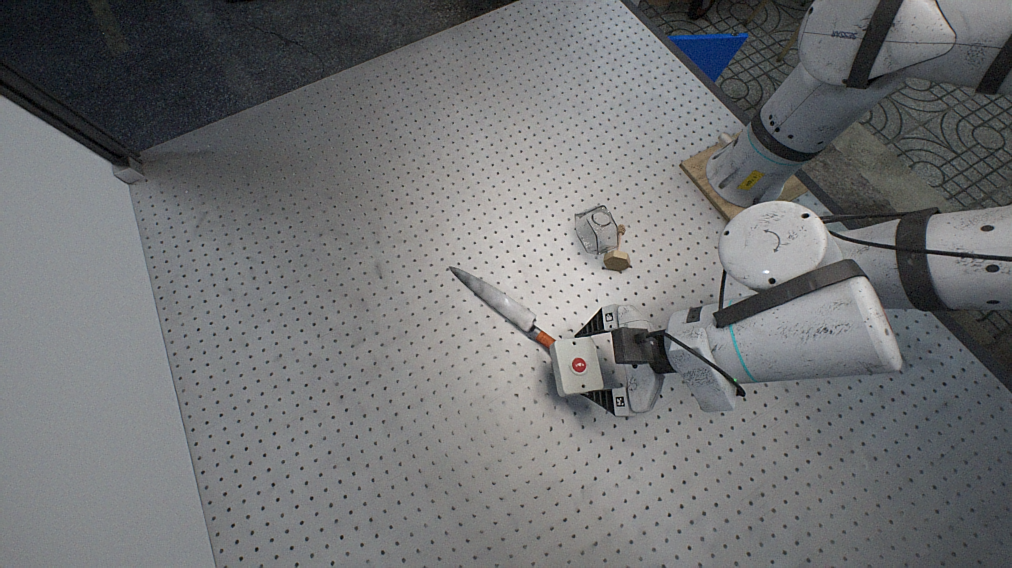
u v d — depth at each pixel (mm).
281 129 875
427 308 716
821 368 360
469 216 785
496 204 794
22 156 616
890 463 611
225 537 590
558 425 640
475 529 588
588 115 874
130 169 803
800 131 595
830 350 347
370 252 760
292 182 822
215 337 703
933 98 1761
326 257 757
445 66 936
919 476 604
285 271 748
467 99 897
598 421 641
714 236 760
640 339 440
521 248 757
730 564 567
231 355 691
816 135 590
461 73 927
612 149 839
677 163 823
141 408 591
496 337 694
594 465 617
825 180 1616
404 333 700
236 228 784
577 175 817
